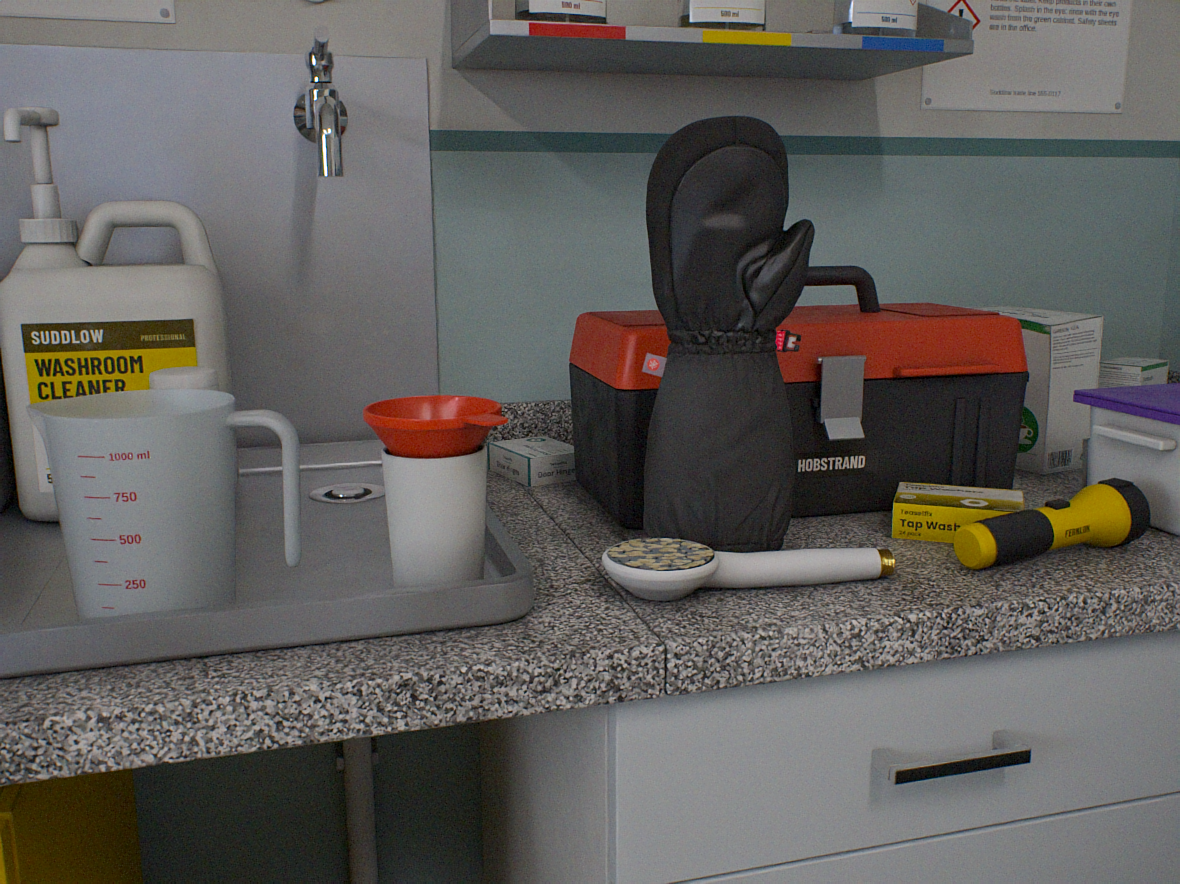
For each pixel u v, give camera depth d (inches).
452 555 29.66
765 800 30.32
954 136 53.21
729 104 49.74
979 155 53.79
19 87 41.69
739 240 32.03
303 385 46.76
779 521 34.23
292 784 50.24
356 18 44.65
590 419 40.42
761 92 50.05
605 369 37.81
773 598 30.86
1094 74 54.61
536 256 48.62
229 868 50.18
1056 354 44.51
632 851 29.45
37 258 37.38
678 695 28.91
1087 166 55.62
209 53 43.27
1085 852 34.01
